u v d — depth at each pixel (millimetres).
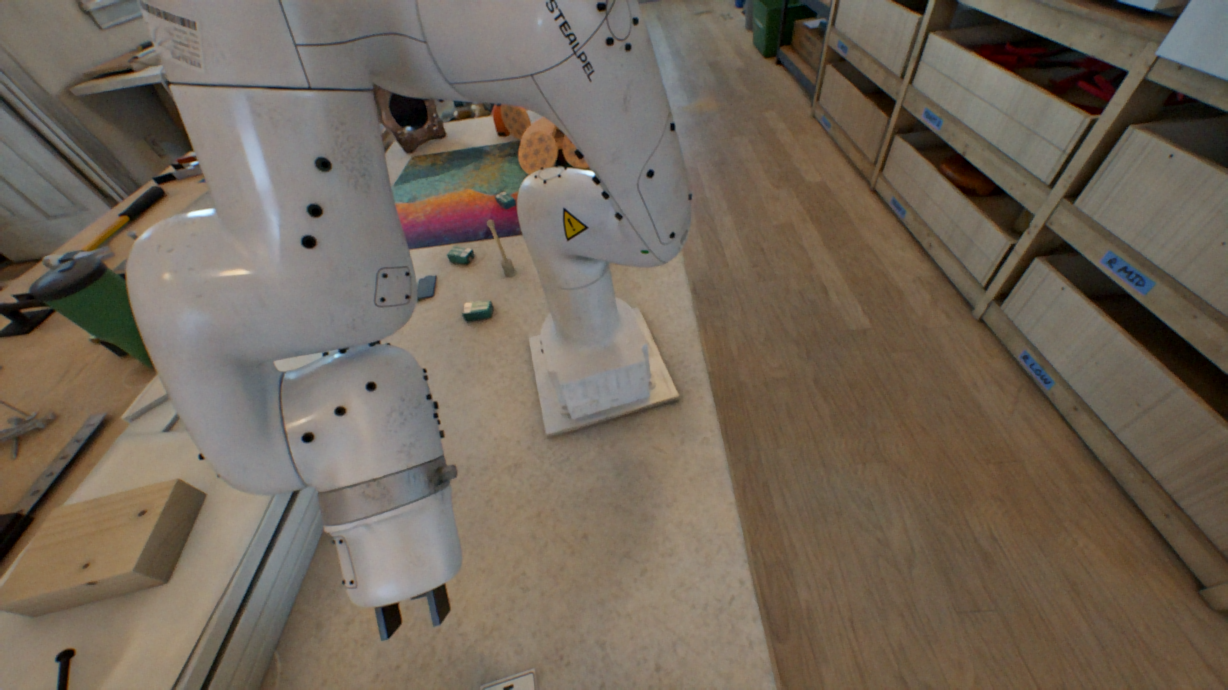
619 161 261
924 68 1660
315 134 194
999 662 931
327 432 260
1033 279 1289
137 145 2657
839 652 978
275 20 172
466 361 672
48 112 2252
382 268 236
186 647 374
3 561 530
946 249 1639
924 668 941
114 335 665
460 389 636
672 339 645
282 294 213
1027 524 1094
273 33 174
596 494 505
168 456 519
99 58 2509
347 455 263
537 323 706
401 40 225
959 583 1032
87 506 437
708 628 406
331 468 263
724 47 3764
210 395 220
